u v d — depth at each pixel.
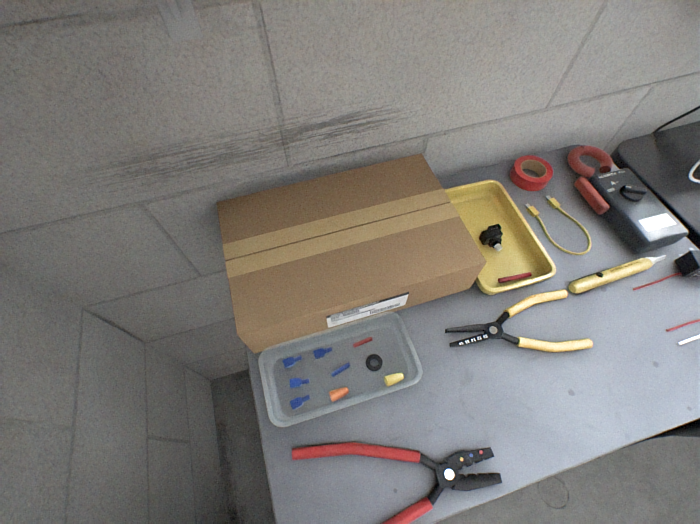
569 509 0.940
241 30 0.317
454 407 0.385
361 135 0.463
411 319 0.437
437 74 0.418
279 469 0.357
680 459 0.996
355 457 0.362
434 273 0.390
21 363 0.446
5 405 0.409
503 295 0.452
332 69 0.374
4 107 0.312
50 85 0.308
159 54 0.313
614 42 0.459
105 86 0.322
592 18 0.418
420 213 0.432
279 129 0.417
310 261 0.400
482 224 0.506
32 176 0.373
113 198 0.427
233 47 0.327
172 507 0.696
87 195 0.413
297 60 0.355
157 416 0.737
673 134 0.600
